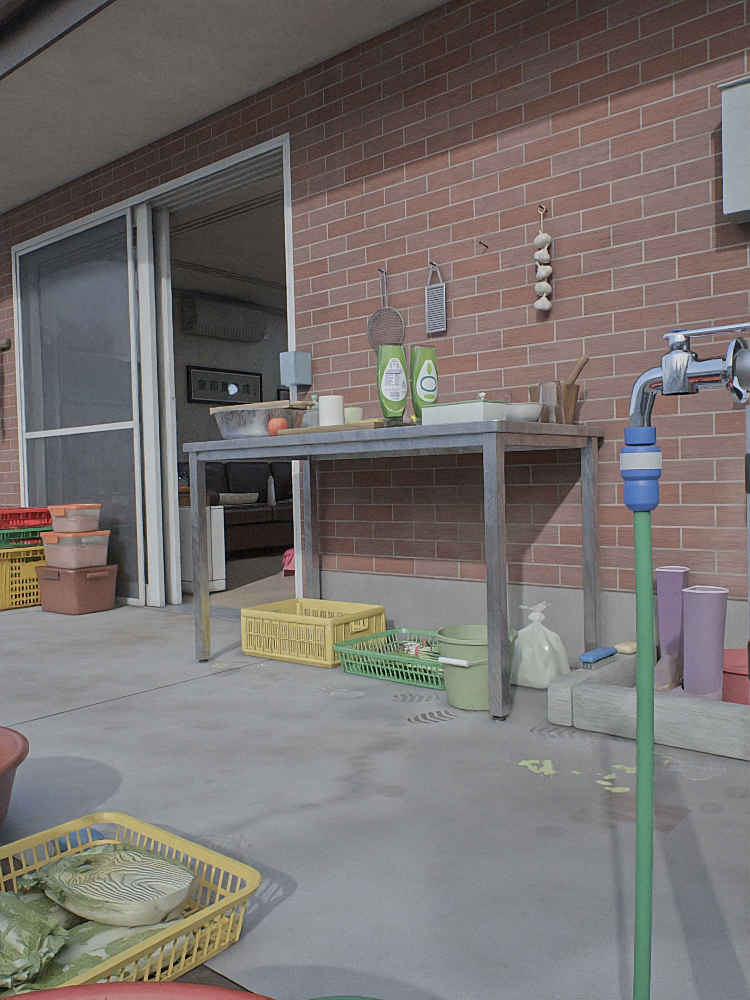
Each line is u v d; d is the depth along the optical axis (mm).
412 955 1097
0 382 5118
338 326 3297
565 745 1925
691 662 1961
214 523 4706
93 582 4095
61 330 5037
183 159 3885
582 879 1289
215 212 5046
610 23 2532
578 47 2601
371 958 1093
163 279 4248
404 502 3116
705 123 2363
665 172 2441
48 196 4672
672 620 2352
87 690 2561
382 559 3196
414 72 3011
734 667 2051
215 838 1473
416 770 1787
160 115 3741
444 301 2935
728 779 1688
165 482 4302
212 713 2269
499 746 1931
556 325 2686
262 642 2957
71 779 1788
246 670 2774
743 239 2309
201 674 2734
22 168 4320
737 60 2302
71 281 4576
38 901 1165
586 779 1709
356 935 1148
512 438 2181
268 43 3149
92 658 3032
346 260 3256
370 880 1304
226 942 1118
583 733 2010
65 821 1565
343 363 3287
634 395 711
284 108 3445
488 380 2859
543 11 2673
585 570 2567
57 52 3174
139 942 1062
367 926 1171
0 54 3295
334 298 3305
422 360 2375
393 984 1035
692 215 2396
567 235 2649
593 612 2555
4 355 5072
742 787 1644
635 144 2496
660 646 2372
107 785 1747
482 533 2898
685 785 1662
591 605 2559
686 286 2415
